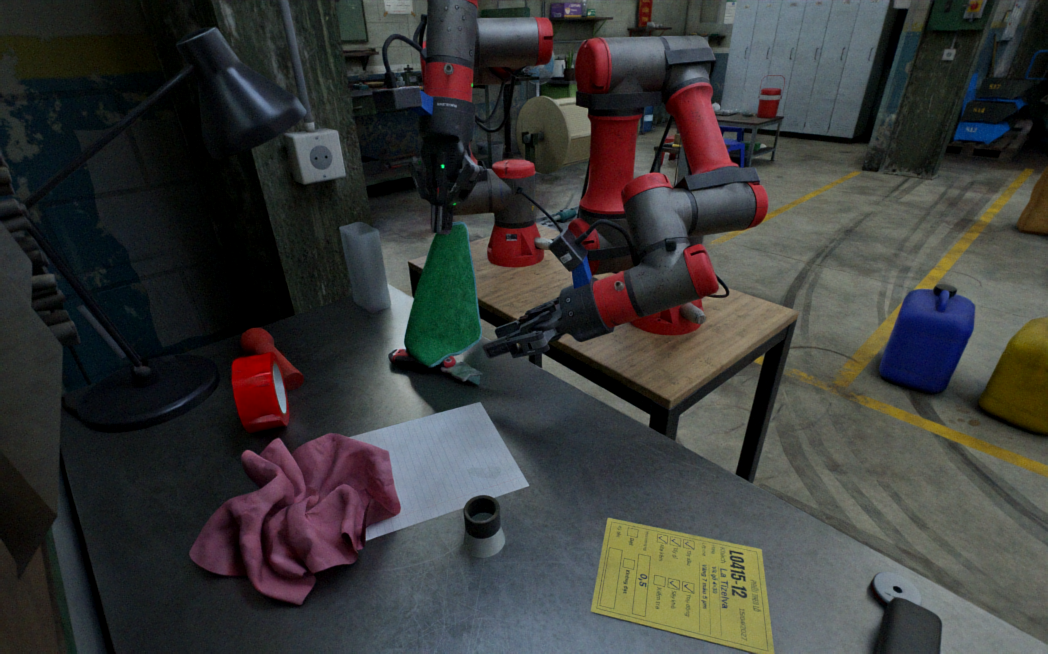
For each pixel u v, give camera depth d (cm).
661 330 86.9
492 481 59.1
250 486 59.2
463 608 46.1
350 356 82.8
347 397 73.4
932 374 205.3
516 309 96.4
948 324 195.9
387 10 482.4
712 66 71.3
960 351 198.7
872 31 599.4
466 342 83.0
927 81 486.0
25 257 22.1
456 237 76.9
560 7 597.8
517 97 620.6
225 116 63.5
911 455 180.6
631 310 63.7
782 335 92.6
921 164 510.9
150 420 68.3
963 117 577.7
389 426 67.7
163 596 47.6
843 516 158.7
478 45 74.2
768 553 50.3
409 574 49.1
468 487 58.4
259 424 63.6
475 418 68.8
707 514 54.5
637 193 63.5
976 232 371.7
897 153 521.5
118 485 59.7
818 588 47.1
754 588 47.1
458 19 65.2
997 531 153.0
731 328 88.7
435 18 65.4
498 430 66.7
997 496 164.3
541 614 45.5
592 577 48.5
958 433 189.8
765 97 543.9
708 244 361.5
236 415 70.4
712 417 200.4
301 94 90.3
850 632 43.6
